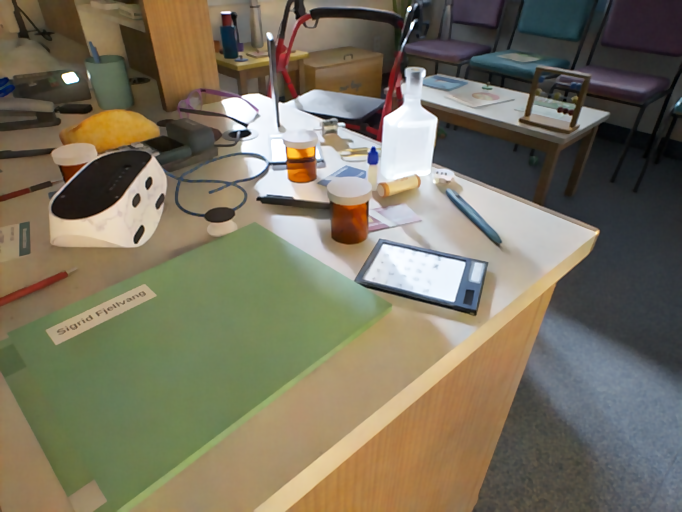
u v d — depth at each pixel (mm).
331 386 394
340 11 1858
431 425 491
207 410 362
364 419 367
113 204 499
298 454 342
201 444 338
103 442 338
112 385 381
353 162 784
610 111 2863
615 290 1677
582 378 1339
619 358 1404
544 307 593
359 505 449
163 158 716
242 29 2871
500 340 524
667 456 1139
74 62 1360
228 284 492
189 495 316
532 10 2836
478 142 2873
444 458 591
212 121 947
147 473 319
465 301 479
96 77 954
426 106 2233
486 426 674
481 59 2743
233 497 315
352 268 534
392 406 392
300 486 340
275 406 376
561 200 2249
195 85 1005
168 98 978
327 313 457
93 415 357
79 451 332
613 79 2379
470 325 458
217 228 583
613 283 1711
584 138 2118
